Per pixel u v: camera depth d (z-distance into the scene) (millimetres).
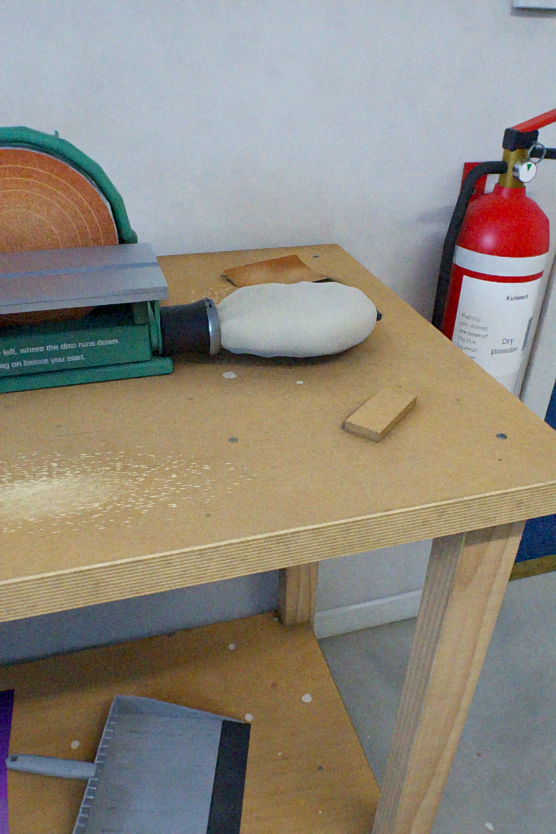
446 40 829
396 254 970
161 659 1141
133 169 805
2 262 489
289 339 565
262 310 568
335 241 932
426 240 972
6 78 717
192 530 411
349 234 933
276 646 1171
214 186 844
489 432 514
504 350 922
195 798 936
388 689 1282
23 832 892
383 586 1368
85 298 444
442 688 639
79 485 446
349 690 1279
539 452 493
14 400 538
